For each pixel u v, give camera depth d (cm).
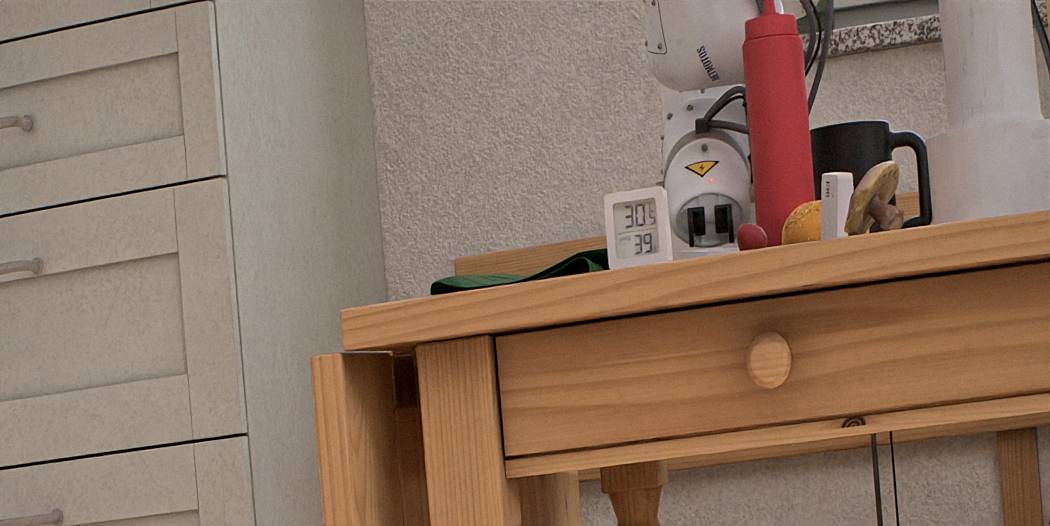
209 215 264.4
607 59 311.3
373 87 319.6
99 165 267.6
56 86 269.4
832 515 306.6
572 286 180.9
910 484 303.8
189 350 265.7
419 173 318.5
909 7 314.3
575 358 187.0
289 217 284.4
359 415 189.4
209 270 264.7
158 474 267.4
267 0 282.0
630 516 250.3
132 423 267.9
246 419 266.5
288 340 281.1
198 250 264.9
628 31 310.5
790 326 182.6
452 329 183.5
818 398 182.3
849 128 217.7
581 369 186.9
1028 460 298.5
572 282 180.9
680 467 307.7
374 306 185.0
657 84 309.8
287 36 288.1
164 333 267.3
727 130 216.5
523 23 314.0
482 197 316.4
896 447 304.1
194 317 265.4
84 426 269.4
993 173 198.2
